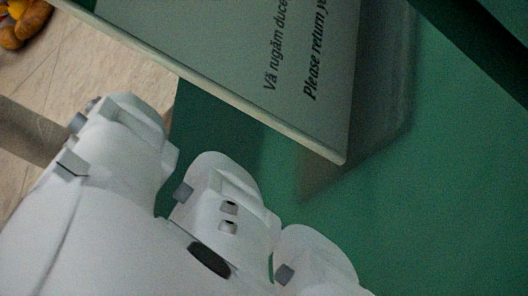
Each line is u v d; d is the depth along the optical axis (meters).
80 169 0.153
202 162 0.225
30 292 0.110
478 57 0.190
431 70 0.435
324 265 0.204
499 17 0.182
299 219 0.459
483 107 0.398
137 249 0.125
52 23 2.678
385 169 0.428
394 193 0.415
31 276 0.114
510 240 0.352
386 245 0.403
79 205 0.136
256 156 0.514
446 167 0.398
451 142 0.403
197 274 0.132
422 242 0.387
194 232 0.186
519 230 0.351
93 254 0.119
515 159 0.370
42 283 0.114
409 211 0.402
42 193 0.145
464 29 0.189
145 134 0.200
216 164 0.220
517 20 0.185
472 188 0.380
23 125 1.628
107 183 0.165
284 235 0.233
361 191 0.433
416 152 0.417
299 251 0.216
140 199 0.166
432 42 0.443
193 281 0.128
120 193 0.163
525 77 0.197
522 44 0.198
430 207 0.394
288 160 0.489
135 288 0.114
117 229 0.129
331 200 0.447
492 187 0.372
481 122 0.395
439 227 0.384
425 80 0.435
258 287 0.169
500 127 0.385
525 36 0.186
